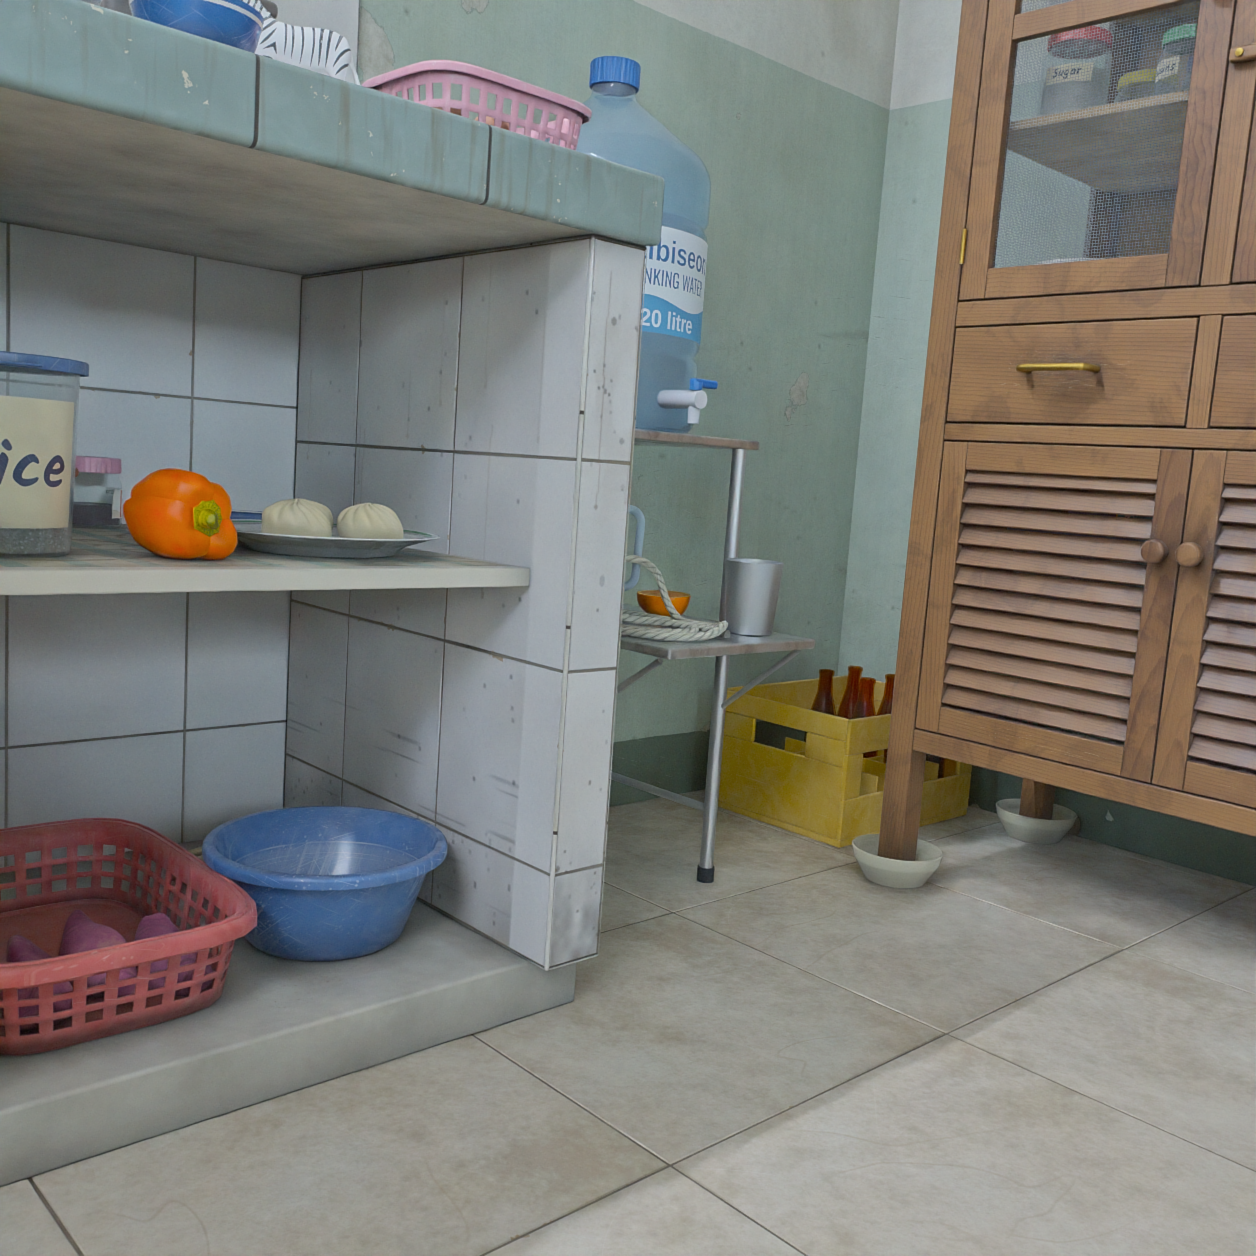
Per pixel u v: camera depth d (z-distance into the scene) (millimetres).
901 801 1687
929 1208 939
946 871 1777
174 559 1008
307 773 1523
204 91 823
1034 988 1375
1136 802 1443
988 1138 1048
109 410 1362
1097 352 1458
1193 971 1459
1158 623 1416
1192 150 1369
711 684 2120
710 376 2012
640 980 1322
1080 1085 1154
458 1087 1070
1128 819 1947
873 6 2159
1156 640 1418
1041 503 1522
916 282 2202
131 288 1359
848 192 2184
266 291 1466
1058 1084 1153
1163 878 1817
